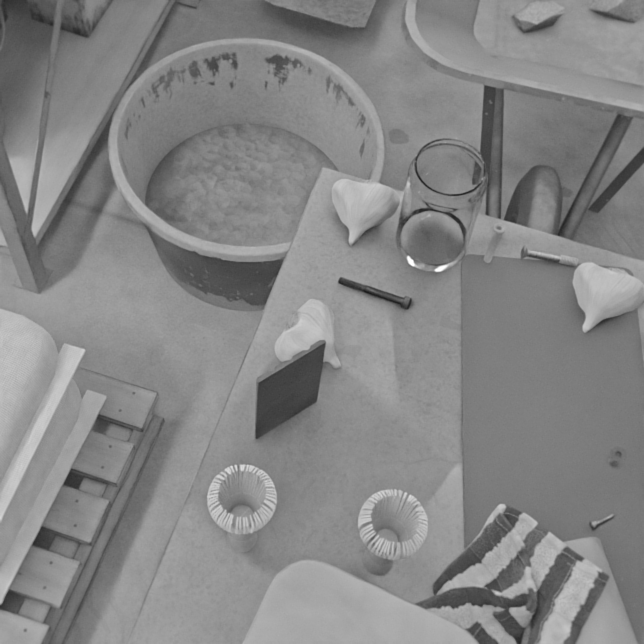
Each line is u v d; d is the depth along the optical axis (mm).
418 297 1016
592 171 1833
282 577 682
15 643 1517
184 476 1798
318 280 1019
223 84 1989
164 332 1942
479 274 1030
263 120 2067
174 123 1993
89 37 2122
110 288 1983
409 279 1026
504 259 1041
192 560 868
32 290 1961
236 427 932
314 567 686
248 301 1922
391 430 941
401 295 1016
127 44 2119
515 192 1893
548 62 1848
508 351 987
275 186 1989
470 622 816
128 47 2115
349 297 1011
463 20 1826
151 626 839
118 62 2093
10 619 1534
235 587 859
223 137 2051
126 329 1940
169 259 1880
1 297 1958
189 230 1932
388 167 2178
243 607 851
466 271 1031
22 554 1514
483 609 821
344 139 1971
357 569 873
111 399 1723
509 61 1810
